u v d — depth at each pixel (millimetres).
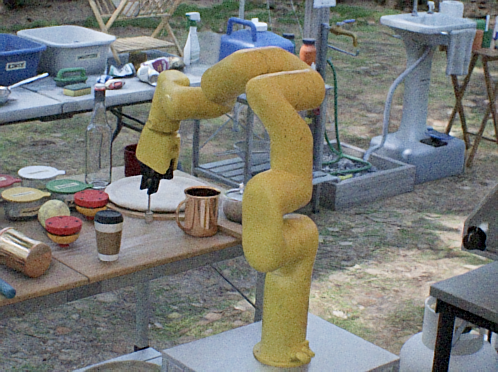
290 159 2332
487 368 3443
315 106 2411
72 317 4344
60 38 5125
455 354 3446
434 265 5038
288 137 2319
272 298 2420
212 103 2670
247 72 2421
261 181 2294
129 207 2925
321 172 5532
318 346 2545
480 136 6481
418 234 5406
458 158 6310
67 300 2525
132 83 4792
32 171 3036
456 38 5953
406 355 3513
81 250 2678
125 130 6839
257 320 3014
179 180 3143
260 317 3003
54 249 2674
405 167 5959
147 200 2996
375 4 11689
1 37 4911
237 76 2425
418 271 4964
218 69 2474
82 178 3183
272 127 2323
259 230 2310
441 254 5172
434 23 6249
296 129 2316
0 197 2920
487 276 3023
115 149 6470
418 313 4545
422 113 6274
